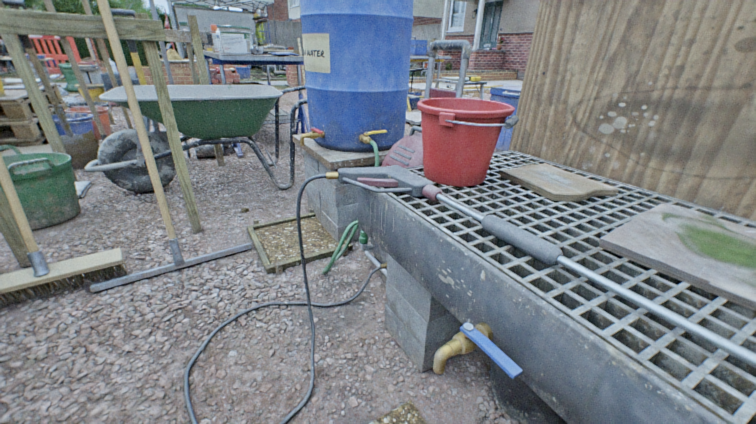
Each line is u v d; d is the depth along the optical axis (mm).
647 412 367
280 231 1701
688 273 503
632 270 544
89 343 1070
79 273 1256
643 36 809
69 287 1280
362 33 1276
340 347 1061
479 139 779
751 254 545
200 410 880
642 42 813
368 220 884
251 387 940
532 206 770
